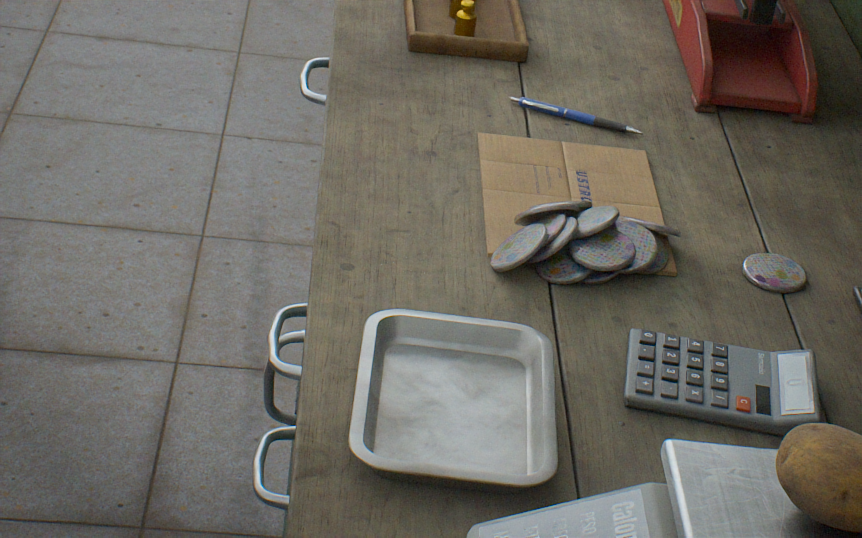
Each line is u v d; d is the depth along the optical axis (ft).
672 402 4.834
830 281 5.620
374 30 6.841
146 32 13.501
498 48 6.732
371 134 6.066
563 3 7.354
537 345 4.940
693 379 4.924
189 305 10.313
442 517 4.339
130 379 9.618
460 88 6.487
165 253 10.773
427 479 4.419
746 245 5.745
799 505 3.811
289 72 13.224
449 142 6.093
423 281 5.274
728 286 5.499
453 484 4.426
